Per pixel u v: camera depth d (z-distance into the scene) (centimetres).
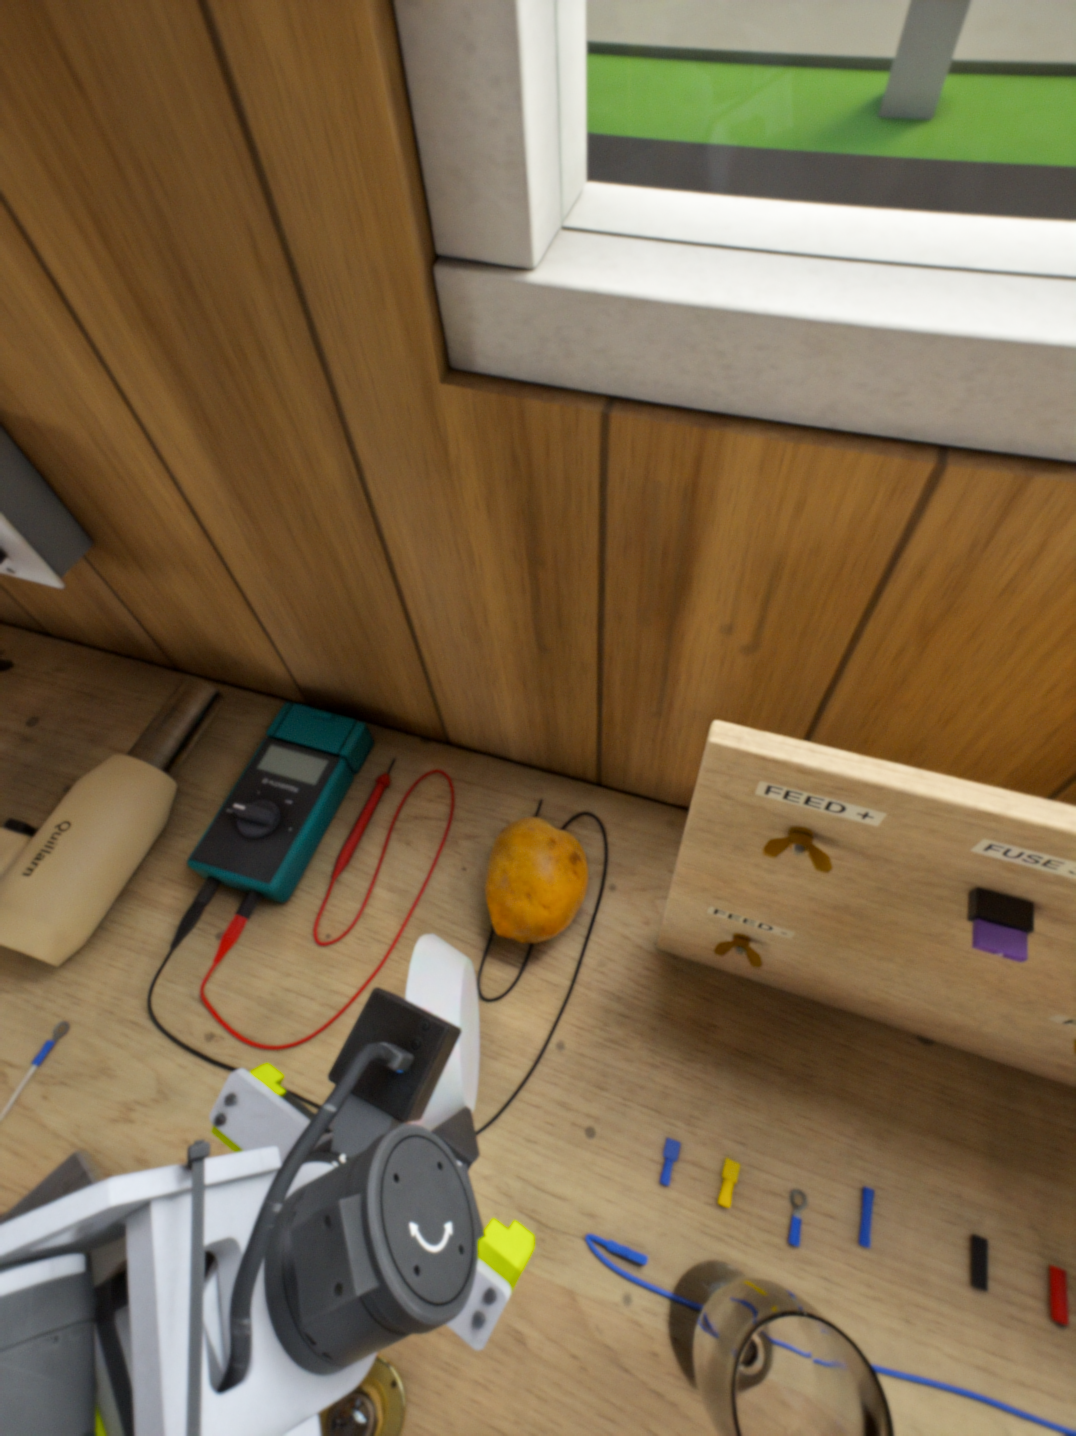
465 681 56.6
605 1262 46.1
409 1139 26.7
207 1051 53.7
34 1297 21.1
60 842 55.1
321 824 60.6
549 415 34.6
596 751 59.1
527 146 27.7
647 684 49.4
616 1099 50.8
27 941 52.6
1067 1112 49.6
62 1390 20.7
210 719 65.1
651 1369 43.9
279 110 28.0
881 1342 44.1
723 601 40.8
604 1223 47.4
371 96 26.6
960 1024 47.6
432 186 29.8
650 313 30.4
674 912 48.0
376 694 63.2
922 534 33.6
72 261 36.7
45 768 66.6
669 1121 50.0
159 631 66.5
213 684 70.6
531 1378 43.9
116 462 48.3
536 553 42.4
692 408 33.3
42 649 73.6
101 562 59.7
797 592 38.6
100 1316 24.0
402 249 30.6
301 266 32.7
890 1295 45.1
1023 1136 49.0
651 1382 43.6
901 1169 48.2
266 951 57.2
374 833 61.8
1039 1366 43.5
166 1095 52.4
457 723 62.8
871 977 46.0
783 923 43.5
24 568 54.6
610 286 30.4
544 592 45.0
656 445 34.0
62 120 31.2
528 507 39.7
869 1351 43.9
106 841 56.2
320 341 35.5
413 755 65.6
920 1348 43.9
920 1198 47.4
